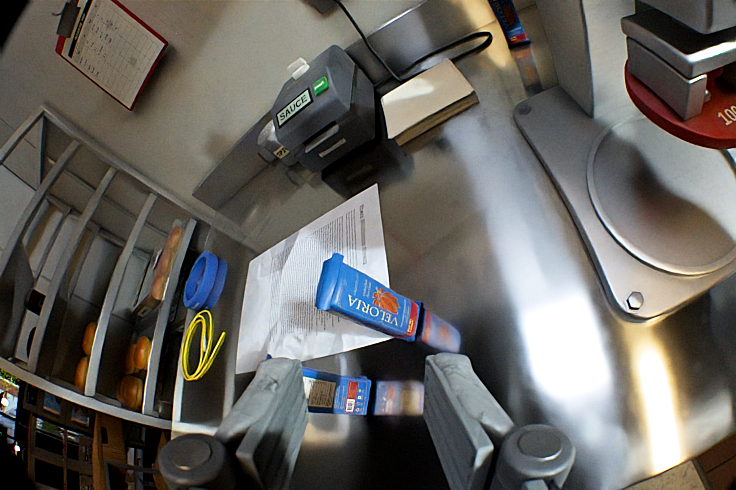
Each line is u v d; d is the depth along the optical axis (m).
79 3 0.220
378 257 0.326
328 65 0.383
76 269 0.684
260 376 0.070
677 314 0.129
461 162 0.319
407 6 0.435
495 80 0.351
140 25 0.334
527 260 0.225
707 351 0.101
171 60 0.443
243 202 0.686
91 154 0.569
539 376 0.178
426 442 0.199
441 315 0.250
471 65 0.400
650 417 0.112
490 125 0.319
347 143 0.440
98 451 0.742
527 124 0.267
